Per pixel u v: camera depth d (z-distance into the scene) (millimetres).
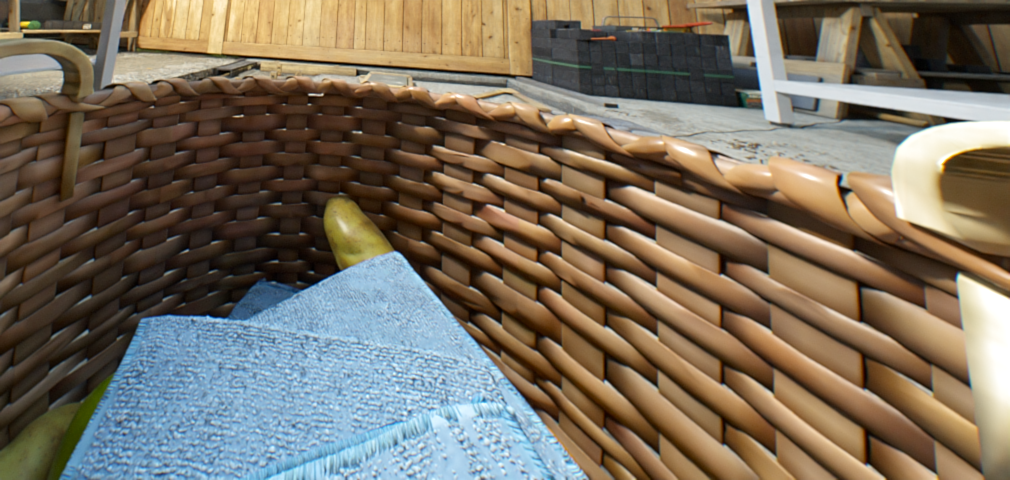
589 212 214
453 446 119
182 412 136
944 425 107
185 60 2338
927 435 110
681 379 163
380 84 337
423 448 118
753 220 156
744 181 155
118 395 139
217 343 161
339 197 301
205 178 305
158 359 152
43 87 1262
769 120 1199
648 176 196
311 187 324
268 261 301
